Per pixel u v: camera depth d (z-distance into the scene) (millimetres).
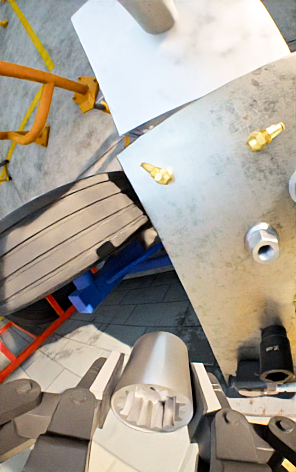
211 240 229
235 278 234
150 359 68
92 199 464
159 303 1044
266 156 149
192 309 835
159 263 1343
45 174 1636
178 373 60
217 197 200
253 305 235
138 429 52
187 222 235
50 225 404
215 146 173
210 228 222
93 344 935
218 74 226
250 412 264
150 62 266
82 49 840
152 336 90
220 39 183
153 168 208
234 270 229
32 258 387
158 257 1356
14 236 370
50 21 753
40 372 837
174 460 242
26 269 387
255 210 182
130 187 606
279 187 156
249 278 222
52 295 1469
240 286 234
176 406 58
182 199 224
